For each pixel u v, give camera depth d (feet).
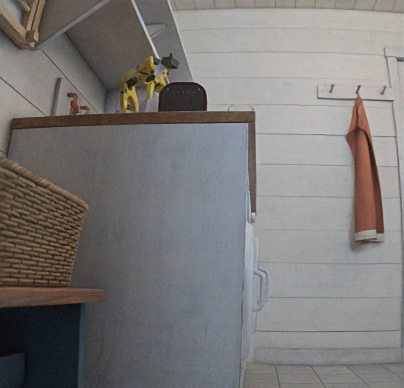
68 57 4.877
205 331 3.122
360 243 7.674
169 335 3.147
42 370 2.782
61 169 3.563
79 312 2.845
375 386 5.437
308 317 7.504
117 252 3.341
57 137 3.638
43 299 2.155
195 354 3.092
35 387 2.759
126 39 4.867
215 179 3.373
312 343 7.385
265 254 7.859
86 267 3.345
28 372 2.790
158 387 3.066
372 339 7.252
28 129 3.699
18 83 3.808
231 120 3.452
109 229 3.391
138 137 3.535
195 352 3.095
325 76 8.495
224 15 9.117
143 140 3.523
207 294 3.183
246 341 3.649
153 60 4.304
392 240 7.604
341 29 8.702
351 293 7.493
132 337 3.177
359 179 7.569
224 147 3.422
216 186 3.359
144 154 3.495
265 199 8.088
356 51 8.537
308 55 8.647
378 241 7.549
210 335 3.111
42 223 2.255
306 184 8.048
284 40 8.791
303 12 8.902
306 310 7.537
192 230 3.306
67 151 3.594
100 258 3.347
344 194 7.912
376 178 7.673
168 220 3.347
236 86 8.676
